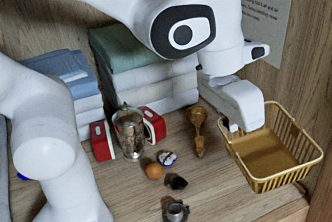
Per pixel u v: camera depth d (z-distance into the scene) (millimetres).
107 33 1050
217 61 543
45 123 490
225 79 610
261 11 746
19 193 878
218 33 517
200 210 785
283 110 632
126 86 979
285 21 686
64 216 660
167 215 761
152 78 997
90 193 669
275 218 749
